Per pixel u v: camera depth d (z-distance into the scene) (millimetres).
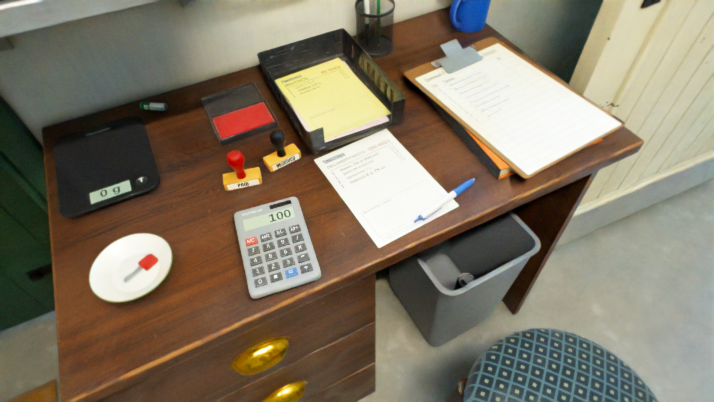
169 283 633
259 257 634
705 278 1432
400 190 725
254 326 611
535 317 1367
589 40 856
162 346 576
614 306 1382
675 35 904
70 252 672
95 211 720
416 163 761
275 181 747
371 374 1074
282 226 667
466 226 694
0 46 689
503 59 894
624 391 780
